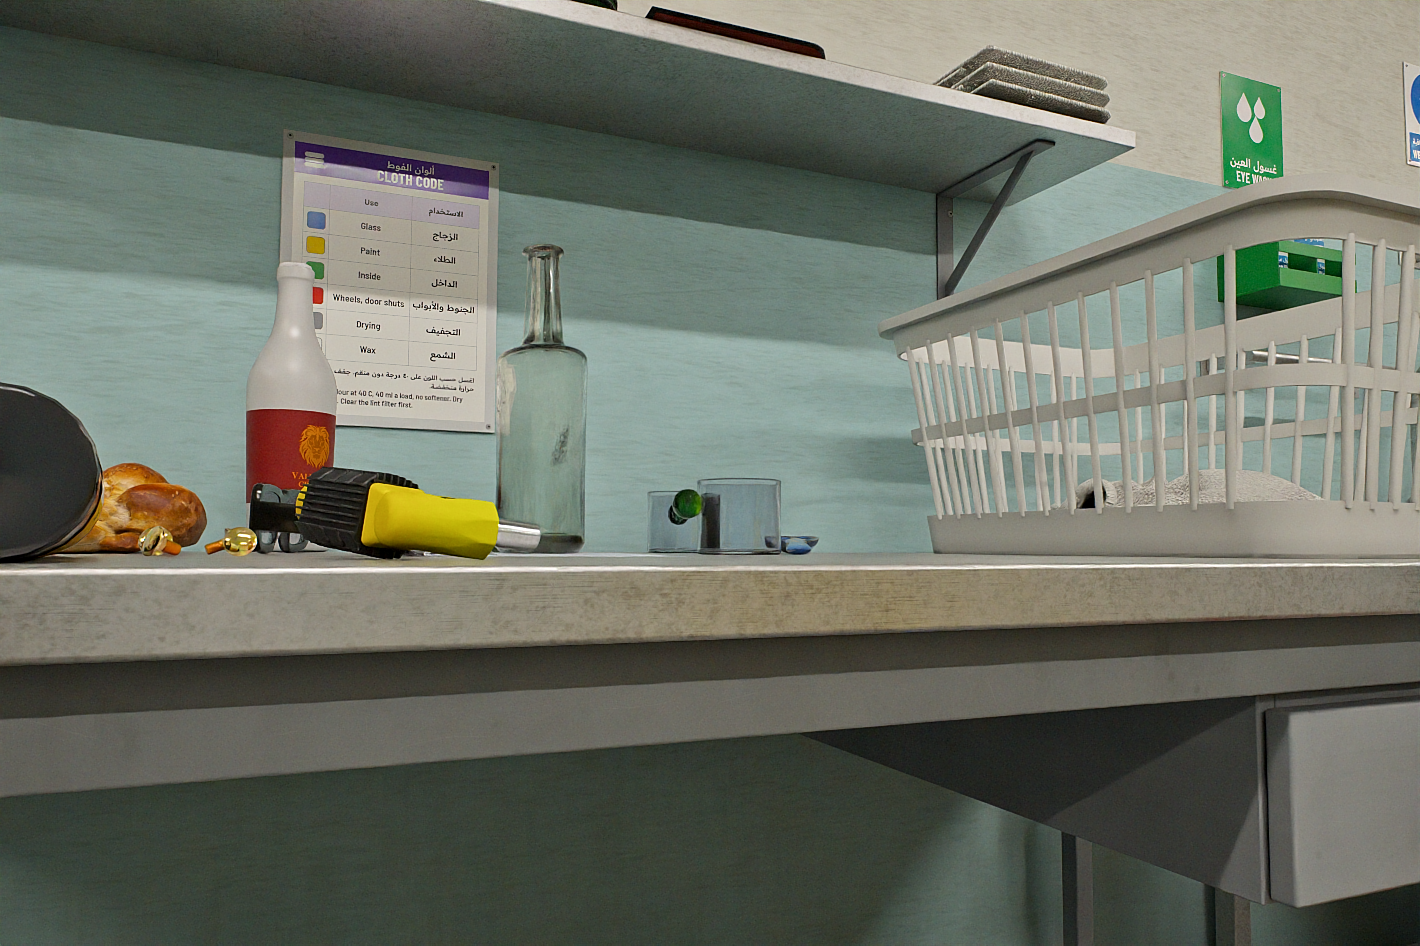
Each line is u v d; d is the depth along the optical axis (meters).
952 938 1.361
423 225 1.120
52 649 0.321
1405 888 1.754
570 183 1.198
